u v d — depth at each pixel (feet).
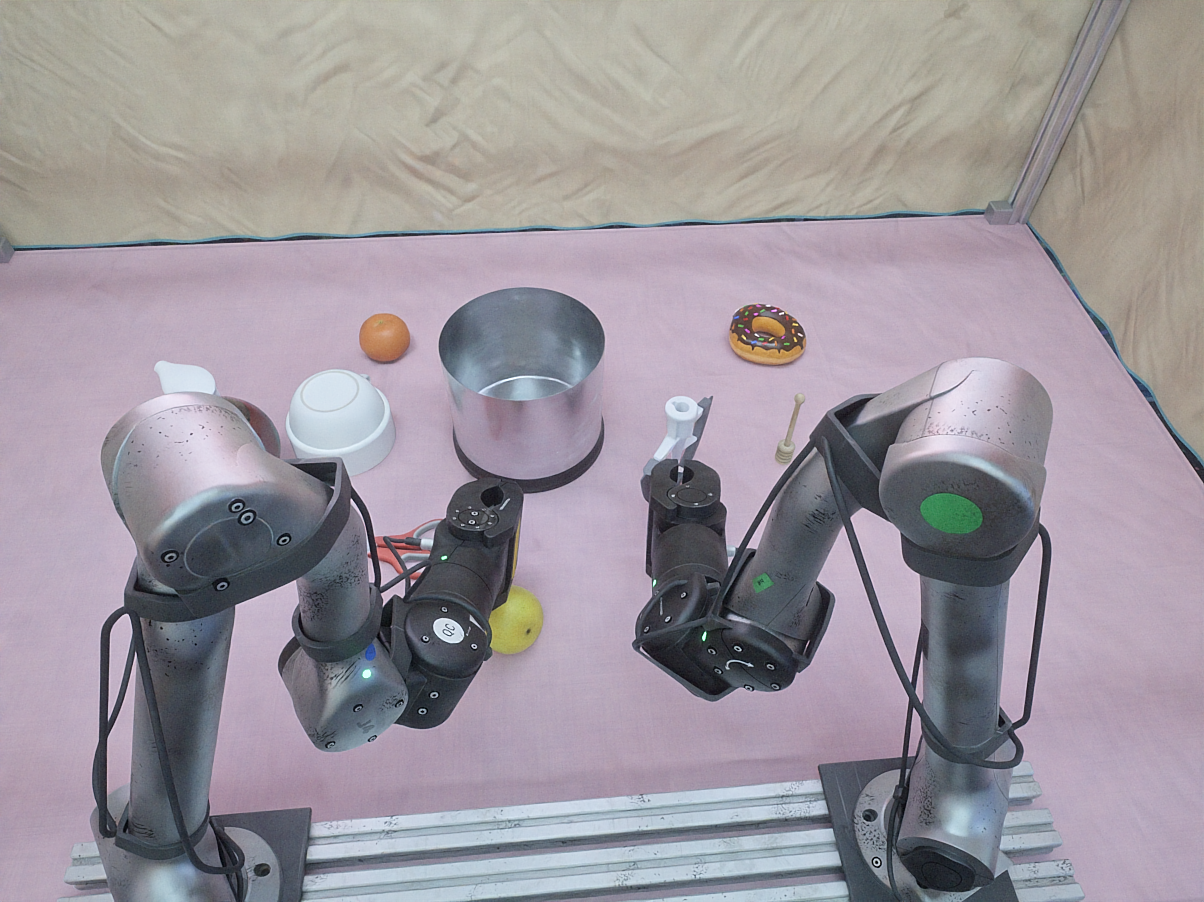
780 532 1.566
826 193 4.264
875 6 3.578
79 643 2.775
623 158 4.025
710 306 3.916
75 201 3.928
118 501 1.239
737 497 3.211
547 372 3.509
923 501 1.249
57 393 3.487
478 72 3.643
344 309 3.854
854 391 3.582
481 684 2.711
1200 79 3.213
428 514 3.133
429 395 3.520
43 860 2.355
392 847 2.300
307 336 3.734
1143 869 2.395
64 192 3.888
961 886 1.948
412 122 3.788
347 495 1.423
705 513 2.437
